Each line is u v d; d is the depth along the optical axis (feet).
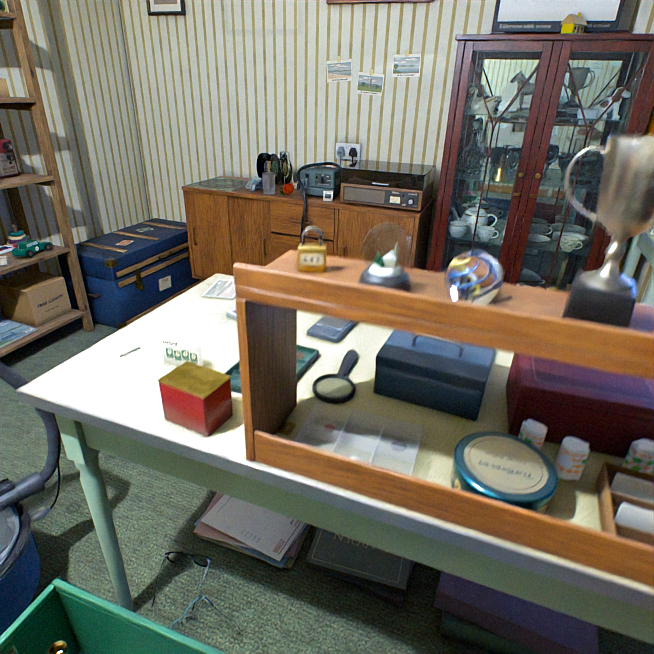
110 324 8.861
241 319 2.055
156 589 4.337
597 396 2.455
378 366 2.900
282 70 8.763
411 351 2.925
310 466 2.293
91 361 3.252
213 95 9.463
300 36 8.400
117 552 3.748
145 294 9.153
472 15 7.352
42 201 8.641
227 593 4.322
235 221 8.843
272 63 8.776
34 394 2.905
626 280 1.660
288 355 2.586
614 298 1.618
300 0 8.155
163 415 2.750
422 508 2.140
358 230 7.978
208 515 4.944
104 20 9.143
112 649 3.567
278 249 8.702
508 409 2.837
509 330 1.635
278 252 8.729
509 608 3.777
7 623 3.686
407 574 4.305
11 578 3.656
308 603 4.259
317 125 8.952
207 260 9.428
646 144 1.396
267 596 4.307
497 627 3.787
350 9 7.933
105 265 8.246
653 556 1.808
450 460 2.483
